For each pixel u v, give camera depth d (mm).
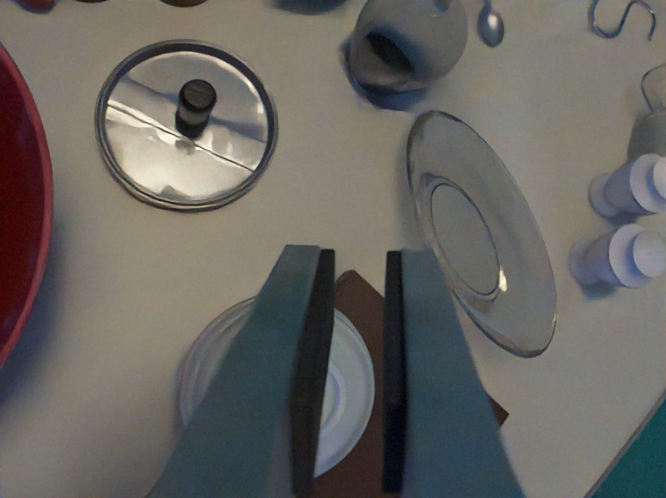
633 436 630
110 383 446
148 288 467
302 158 534
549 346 608
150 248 472
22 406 420
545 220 629
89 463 432
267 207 515
